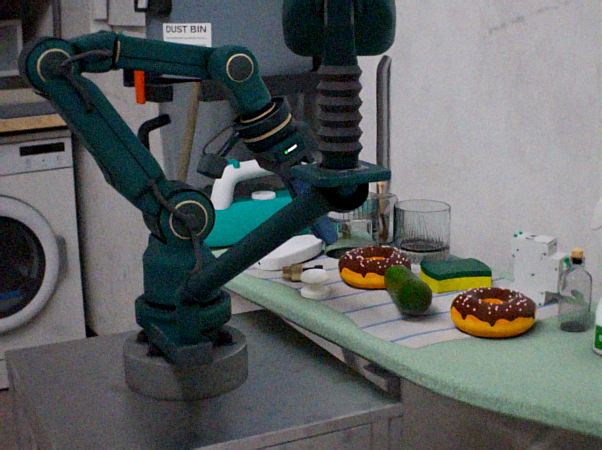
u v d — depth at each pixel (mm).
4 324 3066
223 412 1086
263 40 1757
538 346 1139
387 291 1350
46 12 3312
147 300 1141
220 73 1062
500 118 1575
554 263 1256
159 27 1783
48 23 3308
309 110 2037
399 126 1797
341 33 723
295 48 798
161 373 1111
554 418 982
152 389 1120
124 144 1057
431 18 1677
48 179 3105
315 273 1342
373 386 1151
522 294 1201
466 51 1617
